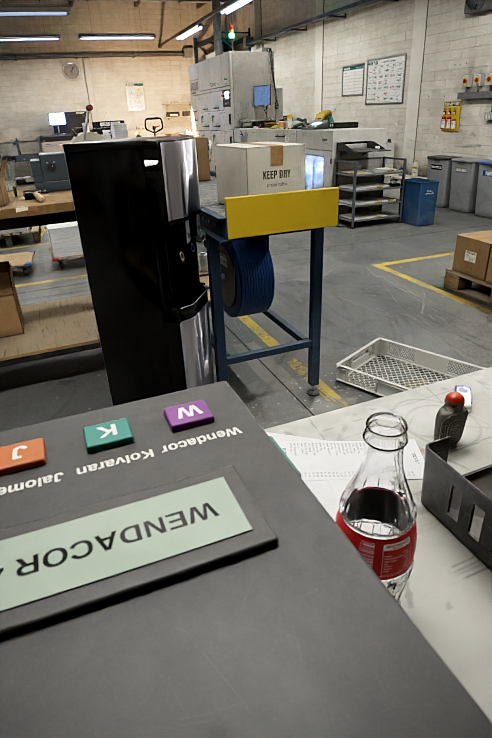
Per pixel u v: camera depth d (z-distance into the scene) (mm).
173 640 154
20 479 227
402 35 6655
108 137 7923
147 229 1519
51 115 10614
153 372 1771
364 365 2493
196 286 1859
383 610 160
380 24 7003
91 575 172
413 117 6823
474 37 5600
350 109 8132
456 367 2449
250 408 2184
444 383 641
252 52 7439
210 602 166
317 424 569
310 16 8587
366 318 3064
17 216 1996
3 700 138
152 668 146
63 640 154
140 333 1705
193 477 218
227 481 215
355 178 5138
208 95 8517
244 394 2294
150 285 1608
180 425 257
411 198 5365
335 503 451
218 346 1959
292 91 9751
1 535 191
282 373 2463
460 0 5651
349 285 3649
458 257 3357
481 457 503
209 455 238
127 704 136
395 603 162
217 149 1854
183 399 286
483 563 385
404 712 131
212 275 1820
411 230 5222
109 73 11495
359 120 7976
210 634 155
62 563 177
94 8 10816
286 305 3321
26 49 10667
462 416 495
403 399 610
